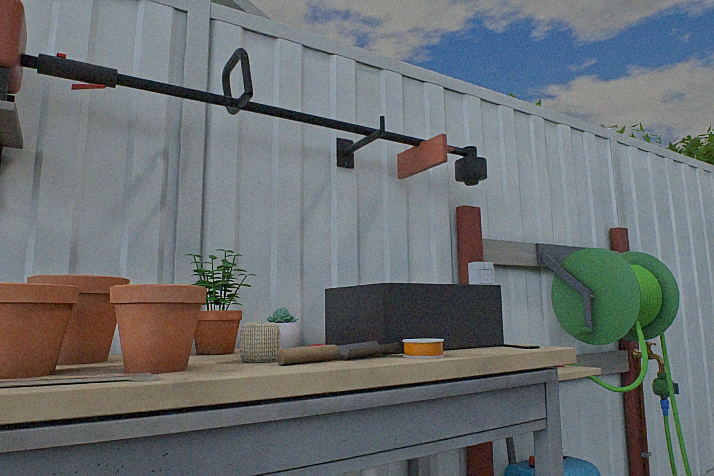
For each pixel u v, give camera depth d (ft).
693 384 7.997
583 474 4.679
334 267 4.689
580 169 7.131
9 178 3.403
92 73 3.297
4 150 3.409
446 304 3.618
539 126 6.702
